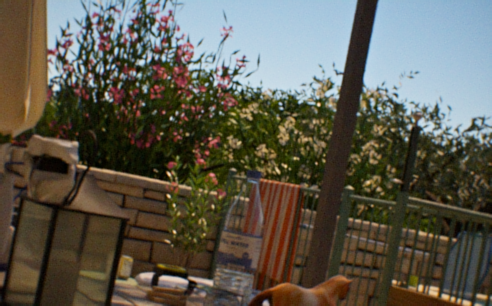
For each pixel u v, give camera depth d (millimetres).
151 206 7353
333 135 3432
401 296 2291
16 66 4219
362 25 3415
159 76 8778
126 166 8897
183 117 9584
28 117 4446
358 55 3414
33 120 4446
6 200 1202
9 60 4208
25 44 4214
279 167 10946
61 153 933
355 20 3448
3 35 4204
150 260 7406
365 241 5747
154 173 9230
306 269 3421
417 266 8508
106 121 9709
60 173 980
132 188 7278
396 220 3757
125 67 9243
